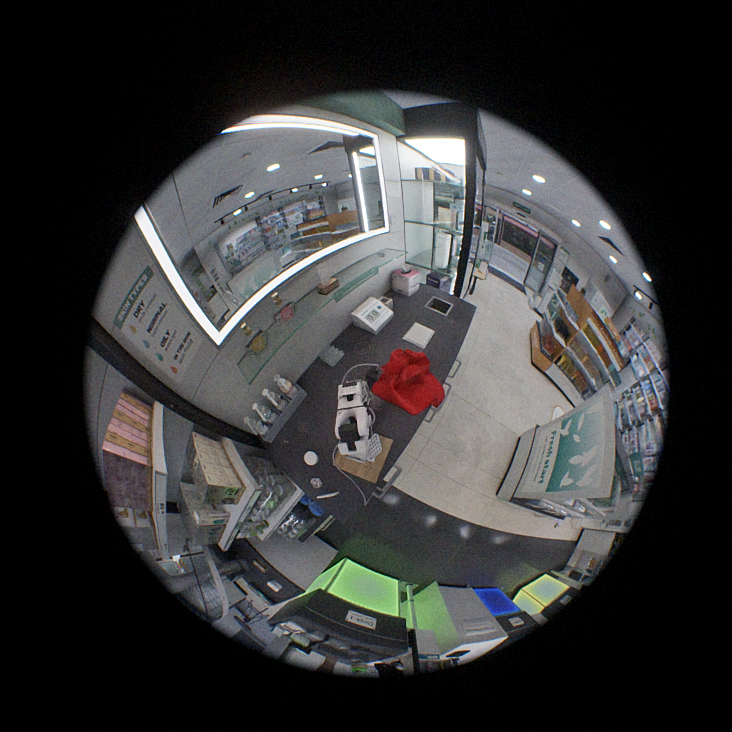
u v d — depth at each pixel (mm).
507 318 1967
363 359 665
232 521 216
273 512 441
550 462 517
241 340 350
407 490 1180
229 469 283
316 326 598
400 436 522
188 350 188
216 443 312
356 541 962
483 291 2306
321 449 521
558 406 1212
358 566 736
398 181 293
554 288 1238
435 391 574
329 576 512
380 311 718
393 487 1205
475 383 1545
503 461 1141
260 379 480
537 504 564
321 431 550
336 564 757
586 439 229
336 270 508
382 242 581
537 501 546
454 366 1654
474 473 1156
